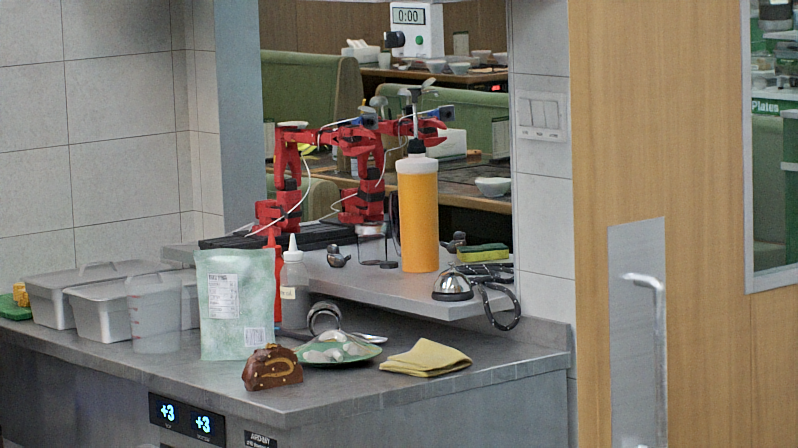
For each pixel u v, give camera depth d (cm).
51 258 513.0
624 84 288.7
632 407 295.8
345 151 472.1
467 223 712.3
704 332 303.8
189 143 533.1
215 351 429.1
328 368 418.7
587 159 286.9
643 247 294.0
